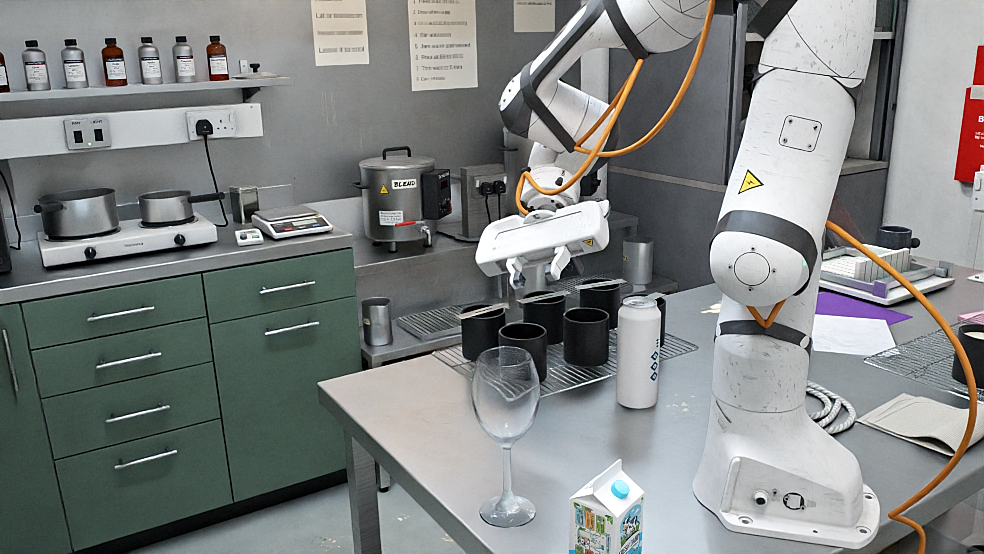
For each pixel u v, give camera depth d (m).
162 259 2.202
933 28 3.342
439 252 2.836
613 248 3.324
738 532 0.920
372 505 1.406
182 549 2.379
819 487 0.897
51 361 2.062
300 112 2.850
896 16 3.425
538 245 1.106
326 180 2.963
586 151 1.103
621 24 0.992
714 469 0.959
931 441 1.107
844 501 0.892
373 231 2.818
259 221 2.486
